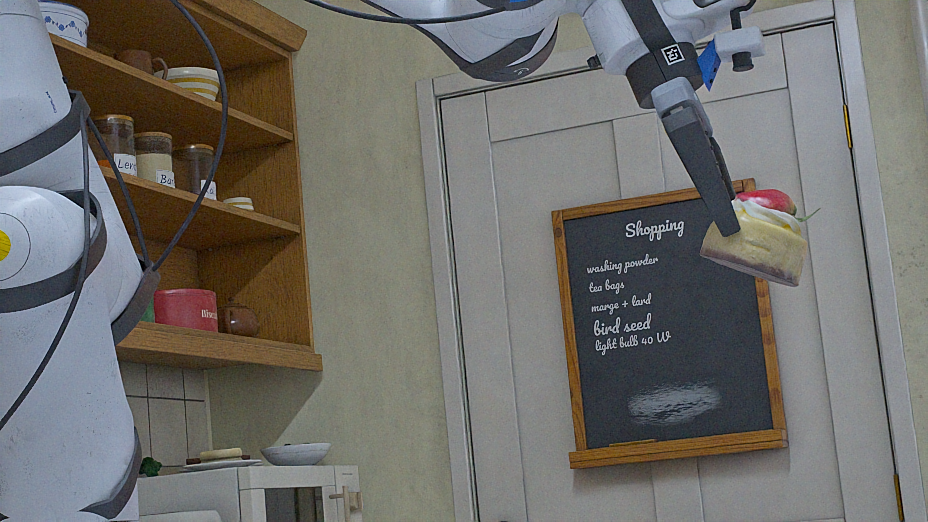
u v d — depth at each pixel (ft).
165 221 10.853
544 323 11.155
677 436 10.640
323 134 11.956
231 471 9.971
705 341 10.648
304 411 11.732
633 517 10.747
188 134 11.380
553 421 11.042
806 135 10.596
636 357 10.813
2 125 3.815
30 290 3.505
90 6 10.418
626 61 4.030
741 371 10.532
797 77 10.667
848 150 10.480
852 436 10.246
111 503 3.670
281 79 11.958
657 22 3.935
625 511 10.773
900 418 10.084
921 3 10.350
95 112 10.587
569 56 11.231
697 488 10.581
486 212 11.395
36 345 3.598
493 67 4.280
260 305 11.789
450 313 11.333
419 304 11.489
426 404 11.373
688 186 10.885
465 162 11.504
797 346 10.474
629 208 10.937
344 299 11.721
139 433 11.024
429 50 11.708
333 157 11.900
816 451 10.345
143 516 9.488
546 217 11.246
